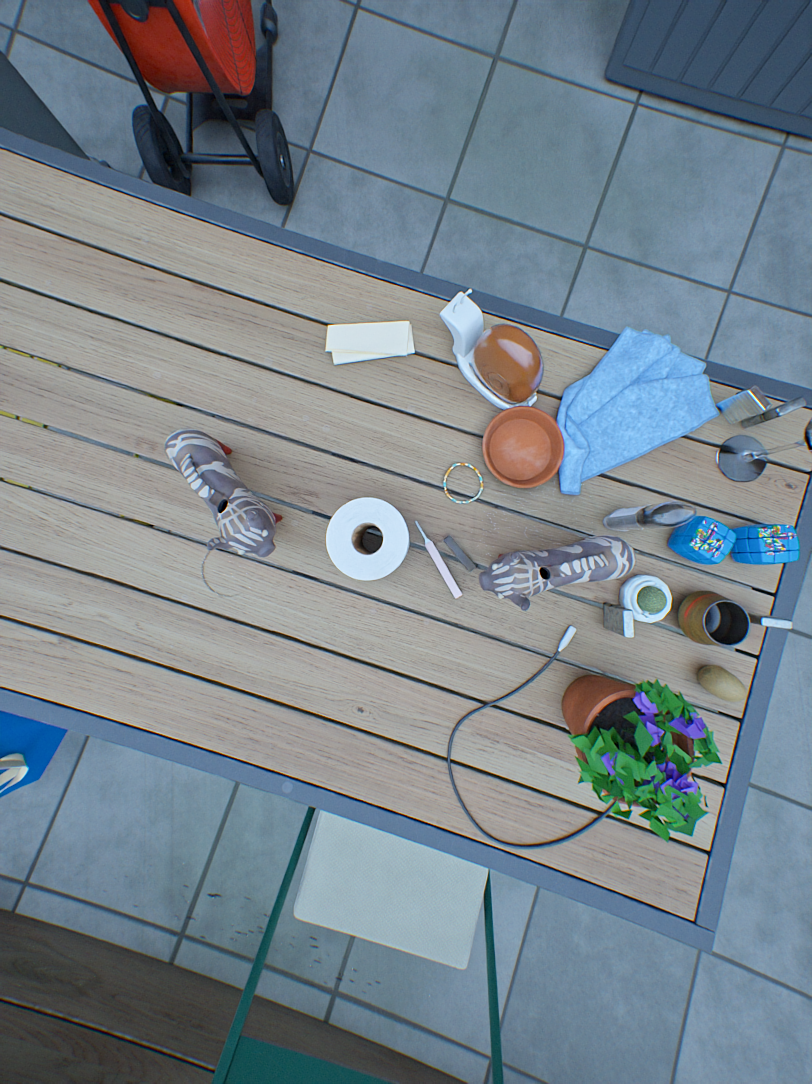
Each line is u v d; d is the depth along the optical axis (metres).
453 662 0.570
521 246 1.353
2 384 0.588
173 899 1.256
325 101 1.378
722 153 1.367
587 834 0.559
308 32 1.385
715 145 1.368
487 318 0.593
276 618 0.573
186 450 0.481
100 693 0.568
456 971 1.247
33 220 0.599
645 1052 1.238
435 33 1.387
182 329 0.592
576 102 1.375
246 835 1.265
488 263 1.351
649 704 0.434
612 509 0.581
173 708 0.567
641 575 0.564
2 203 0.600
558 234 1.356
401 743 0.573
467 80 1.379
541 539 0.578
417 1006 1.243
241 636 0.571
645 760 0.457
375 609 0.574
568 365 0.590
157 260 0.597
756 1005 1.245
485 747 0.564
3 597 0.574
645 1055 1.237
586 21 1.388
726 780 0.566
